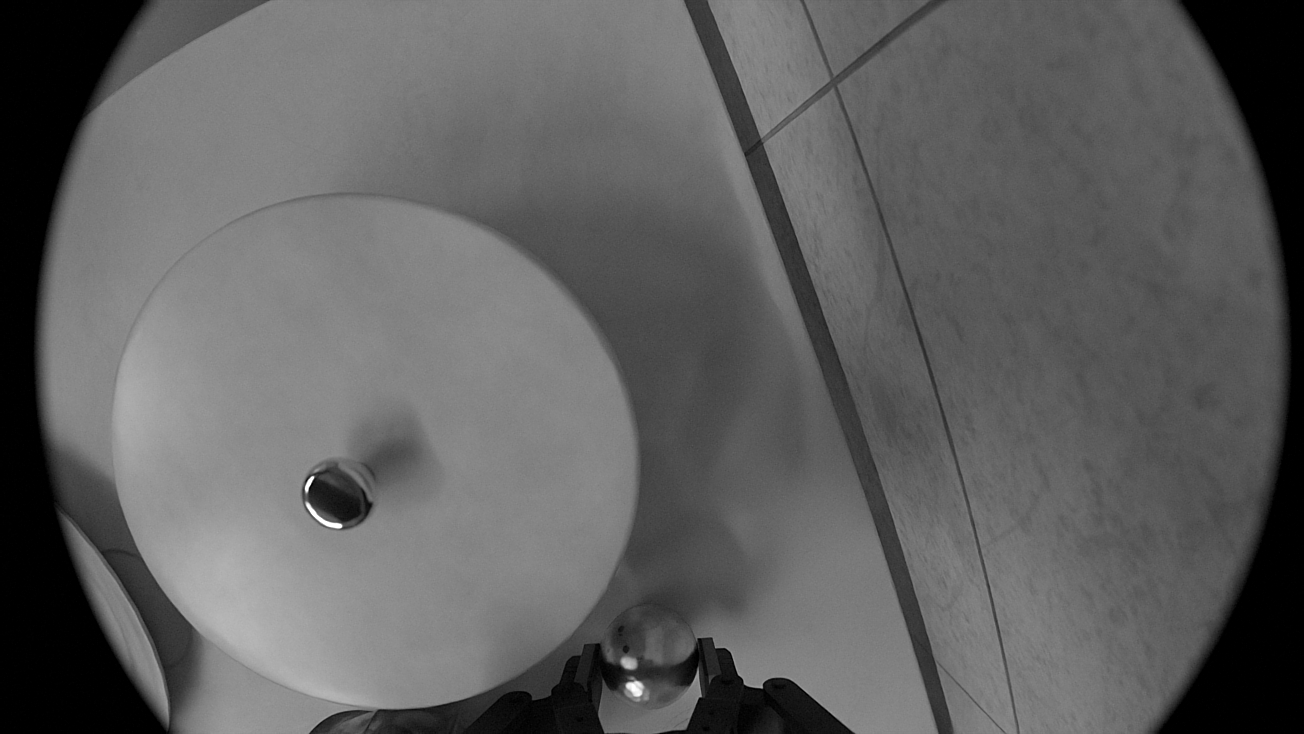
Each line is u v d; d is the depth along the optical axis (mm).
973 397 167
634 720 253
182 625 217
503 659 169
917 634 303
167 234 199
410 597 161
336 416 152
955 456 191
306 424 151
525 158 216
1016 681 203
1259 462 79
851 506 255
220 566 152
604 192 222
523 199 218
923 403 200
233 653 156
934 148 139
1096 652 146
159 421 145
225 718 224
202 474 148
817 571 257
